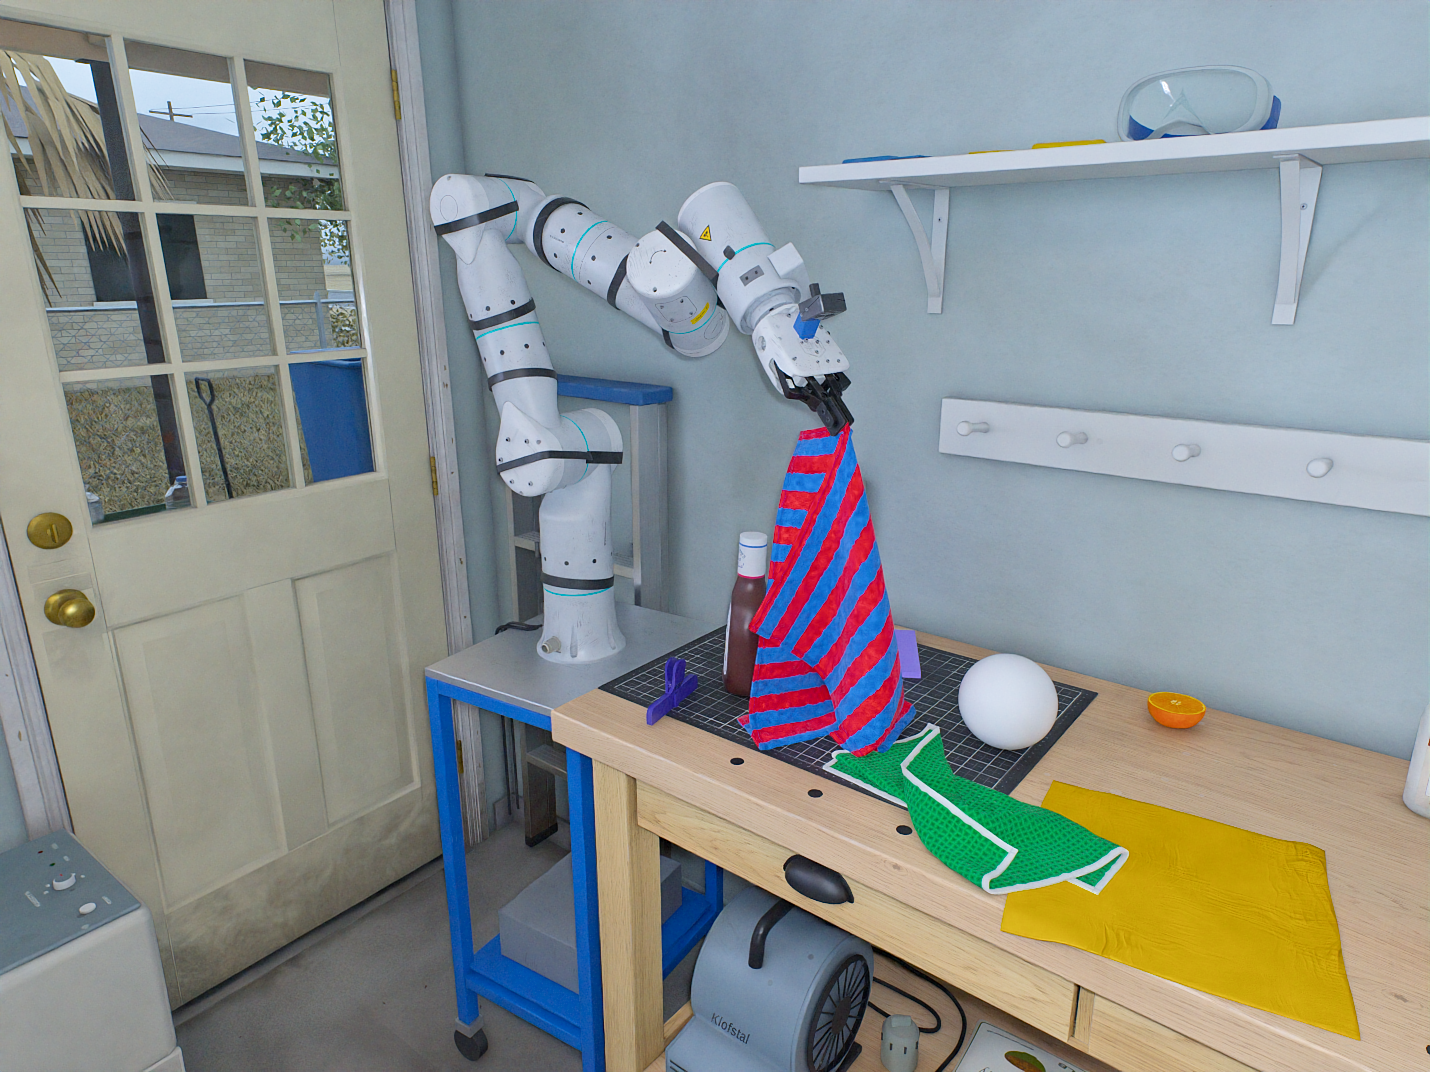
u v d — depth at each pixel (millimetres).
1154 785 1145
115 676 1721
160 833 1846
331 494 1987
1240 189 1189
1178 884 965
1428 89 1060
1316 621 1246
